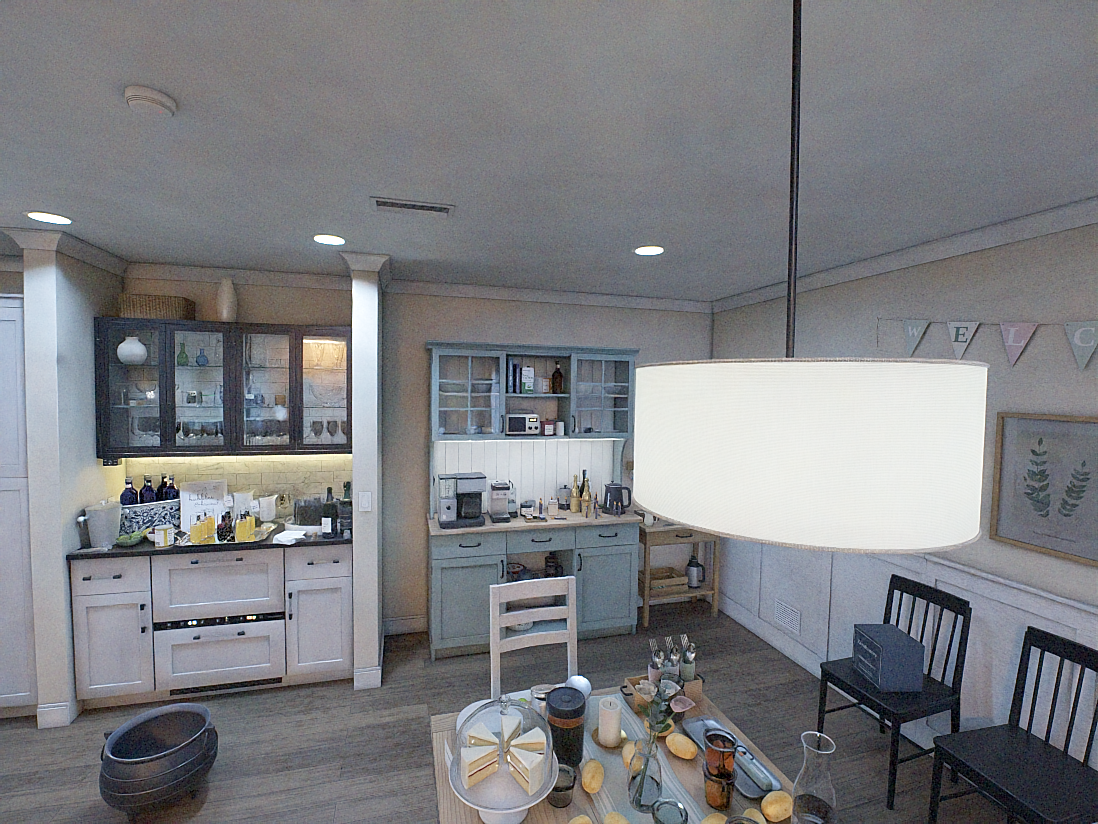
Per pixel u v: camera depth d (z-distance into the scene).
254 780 2.260
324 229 2.418
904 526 0.530
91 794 2.140
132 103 1.265
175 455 2.964
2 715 2.607
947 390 0.533
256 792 2.191
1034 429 2.069
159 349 2.923
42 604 2.536
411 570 3.698
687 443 0.627
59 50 1.106
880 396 0.524
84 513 2.742
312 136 1.512
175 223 2.334
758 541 0.565
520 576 3.564
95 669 2.660
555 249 2.725
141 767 1.938
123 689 2.694
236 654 2.852
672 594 3.936
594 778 1.309
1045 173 1.656
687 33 1.051
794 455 0.547
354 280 2.893
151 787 1.931
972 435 0.558
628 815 1.246
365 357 2.928
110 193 1.962
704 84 1.229
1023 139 1.440
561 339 3.943
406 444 3.651
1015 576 2.139
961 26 1.001
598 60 1.146
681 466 0.636
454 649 3.385
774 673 3.214
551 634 2.294
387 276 3.319
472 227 2.369
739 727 2.686
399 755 2.446
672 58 1.133
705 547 4.374
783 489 0.553
